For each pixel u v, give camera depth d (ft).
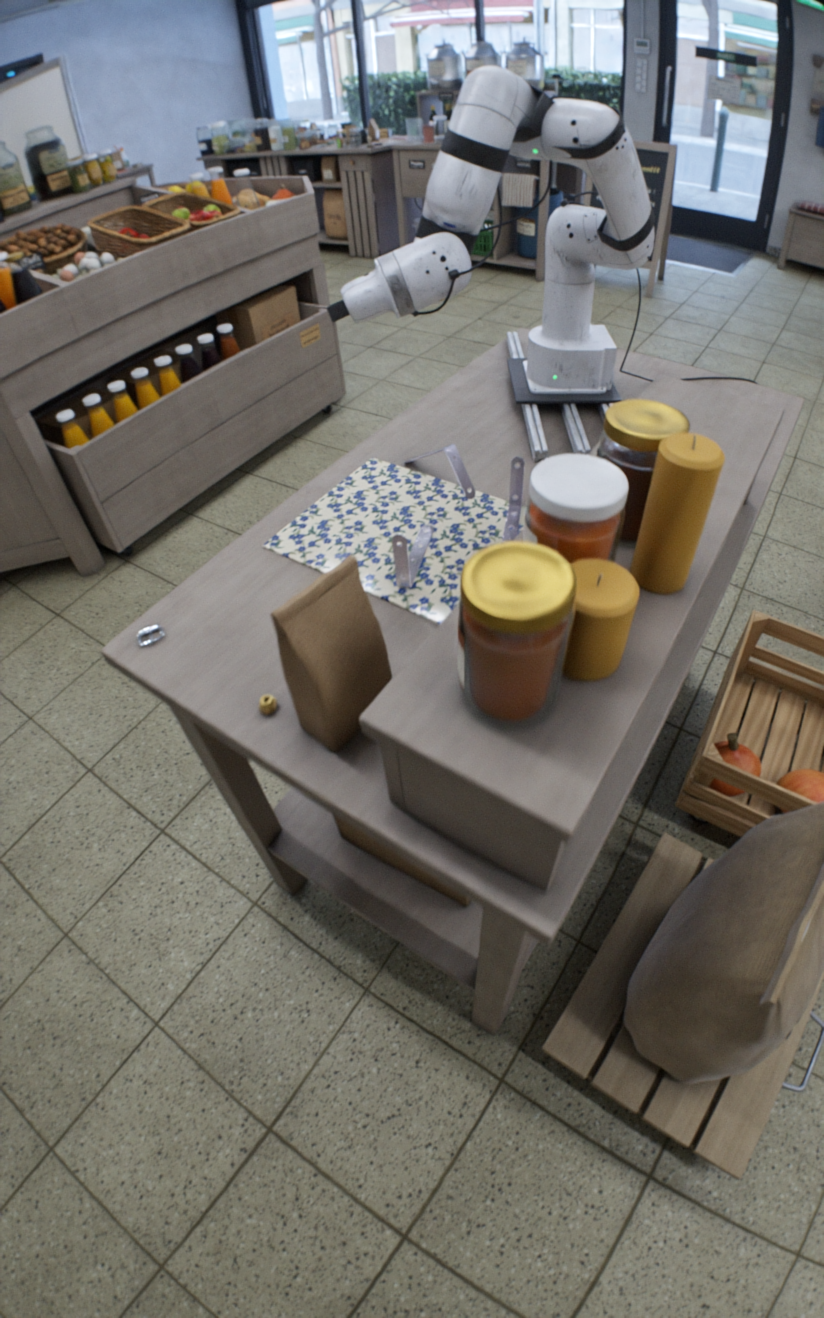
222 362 6.648
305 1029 3.681
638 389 3.495
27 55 11.561
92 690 5.587
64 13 11.381
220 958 3.990
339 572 1.707
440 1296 2.729
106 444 5.816
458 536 2.667
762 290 11.652
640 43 11.385
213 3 14.616
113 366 6.860
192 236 5.808
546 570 1.267
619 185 2.230
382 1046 3.595
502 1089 3.396
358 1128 3.309
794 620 5.573
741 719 4.861
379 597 2.464
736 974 2.142
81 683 5.654
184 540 6.953
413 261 2.257
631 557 1.840
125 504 6.301
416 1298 2.729
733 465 2.138
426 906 3.362
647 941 3.526
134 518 6.470
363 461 3.127
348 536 2.718
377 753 2.000
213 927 4.129
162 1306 2.699
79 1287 2.734
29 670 5.815
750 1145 2.776
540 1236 2.887
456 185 2.112
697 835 4.314
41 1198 3.049
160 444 6.349
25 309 4.813
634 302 11.086
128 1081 3.506
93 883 4.373
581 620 1.398
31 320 4.905
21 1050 3.620
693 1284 2.627
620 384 3.544
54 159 6.337
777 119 11.133
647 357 3.789
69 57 12.554
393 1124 3.314
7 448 5.428
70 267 5.368
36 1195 3.059
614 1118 3.240
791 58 9.714
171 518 7.262
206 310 6.422
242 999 3.814
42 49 11.765
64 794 4.881
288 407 7.684
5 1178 3.109
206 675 2.263
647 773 4.668
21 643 6.073
